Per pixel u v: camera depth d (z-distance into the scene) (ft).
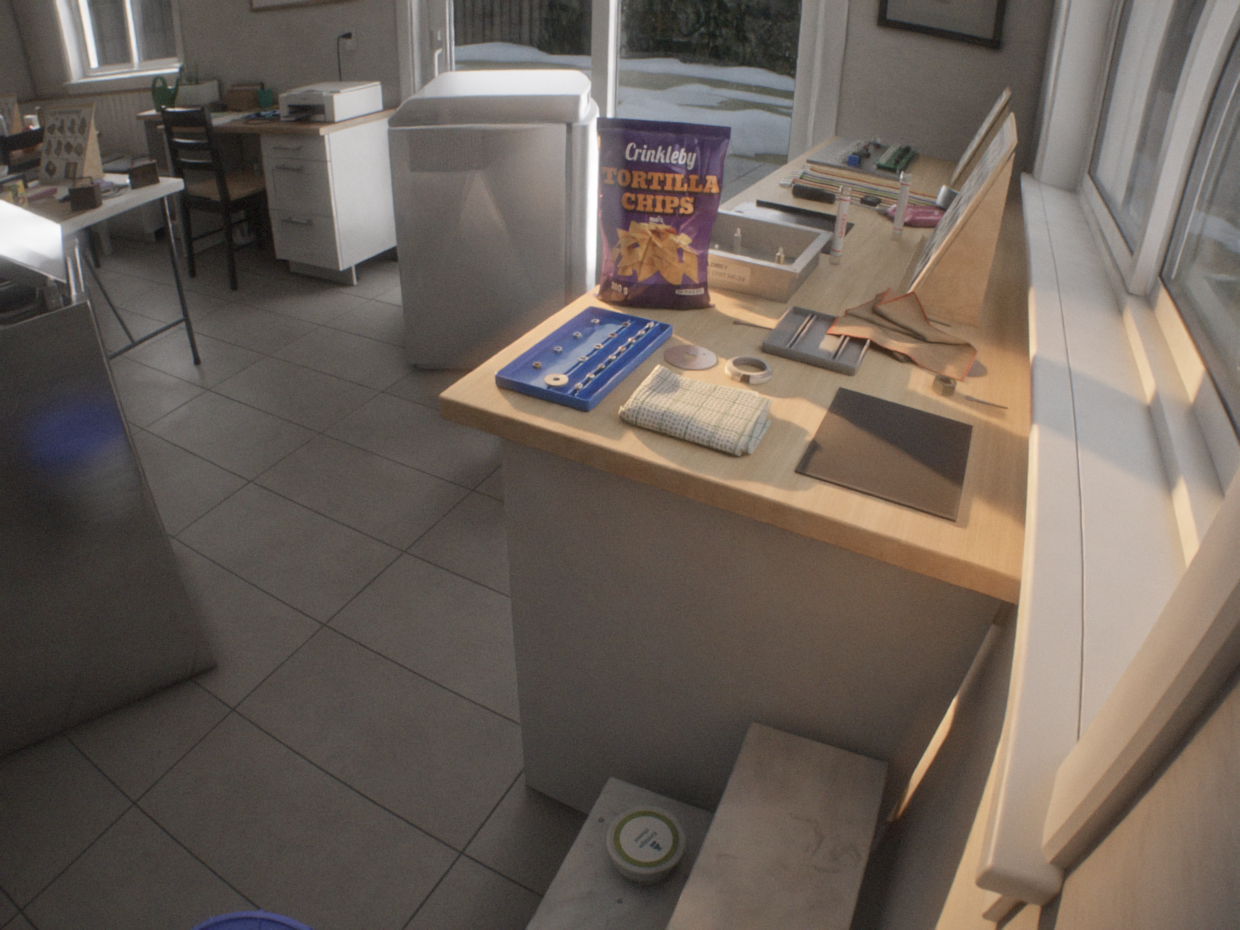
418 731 4.931
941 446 2.723
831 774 2.905
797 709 3.134
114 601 4.468
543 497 3.203
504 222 7.969
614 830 3.308
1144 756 0.858
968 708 2.583
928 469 2.597
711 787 3.716
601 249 10.827
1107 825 0.943
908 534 2.316
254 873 3.954
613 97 9.695
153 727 4.741
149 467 7.292
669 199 3.330
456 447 7.715
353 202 10.647
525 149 7.523
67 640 4.341
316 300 10.803
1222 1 2.322
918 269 3.986
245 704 4.999
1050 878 1.018
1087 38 4.657
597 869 3.365
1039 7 6.336
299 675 5.257
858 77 7.741
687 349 3.306
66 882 3.680
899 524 2.357
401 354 9.376
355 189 10.591
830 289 3.985
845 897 2.452
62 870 3.739
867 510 2.414
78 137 8.016
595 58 9.329
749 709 3.275
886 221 5.185
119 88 13.600
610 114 9.766
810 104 8.555
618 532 3.099
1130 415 2.290
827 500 2.453
